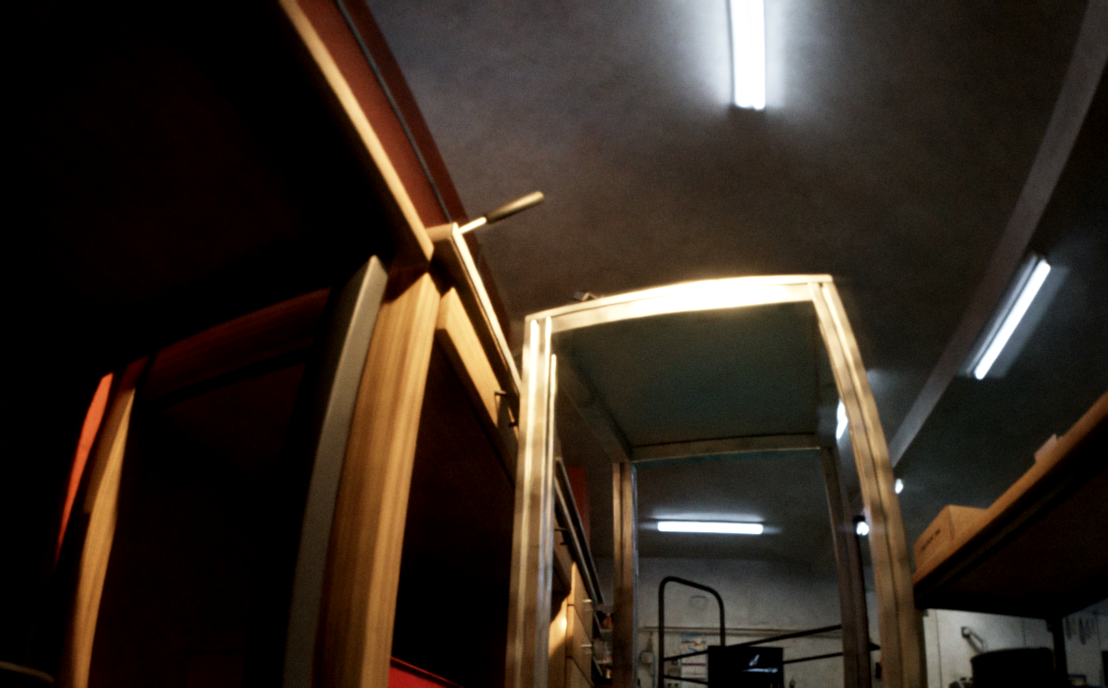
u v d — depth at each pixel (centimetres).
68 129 20.2
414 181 167.3
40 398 56.4
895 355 286.7
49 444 55.9
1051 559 108.5
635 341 81.6
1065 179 75.0
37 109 15.4
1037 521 92.3
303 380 44.7
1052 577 119.4
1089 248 111.9
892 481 53.8
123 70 16.3
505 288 293.7
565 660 171.2
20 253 33.9
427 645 177.9
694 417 102.1
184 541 95.4
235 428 81.5
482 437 87.5
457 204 216.9
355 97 110.2
